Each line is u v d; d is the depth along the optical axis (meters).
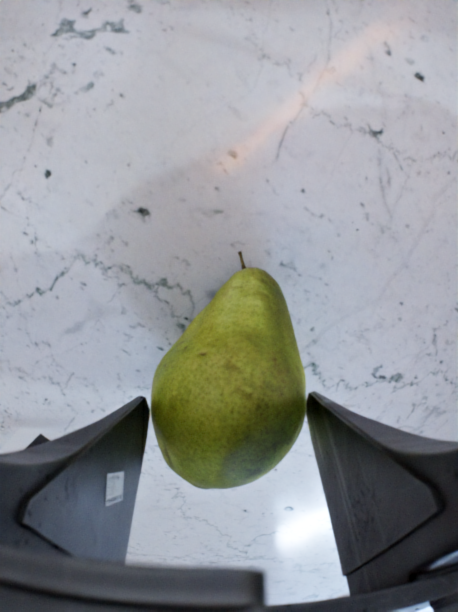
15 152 0.139
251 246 0.160
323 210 0.154
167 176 0.147
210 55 0.126
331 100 0.134
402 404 0.202
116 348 0.181
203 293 0.169
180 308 0.172
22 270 0.162
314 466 0.222
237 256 0.162
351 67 0.128
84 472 0.079
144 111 0.135
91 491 0.082
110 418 0.107
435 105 0.133
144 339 0.179
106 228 0.155
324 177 0.148
